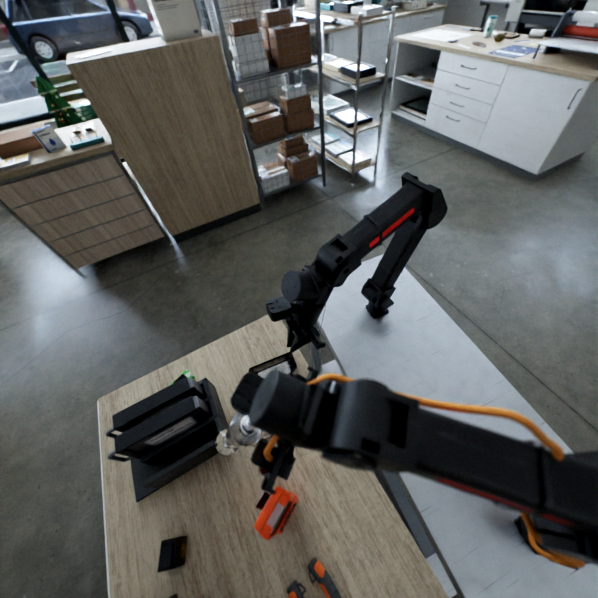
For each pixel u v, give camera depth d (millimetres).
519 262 2101
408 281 940
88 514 1315
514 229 2332
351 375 750
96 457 1467
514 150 2710
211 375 707
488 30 2902
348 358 781
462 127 3060
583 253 2112
